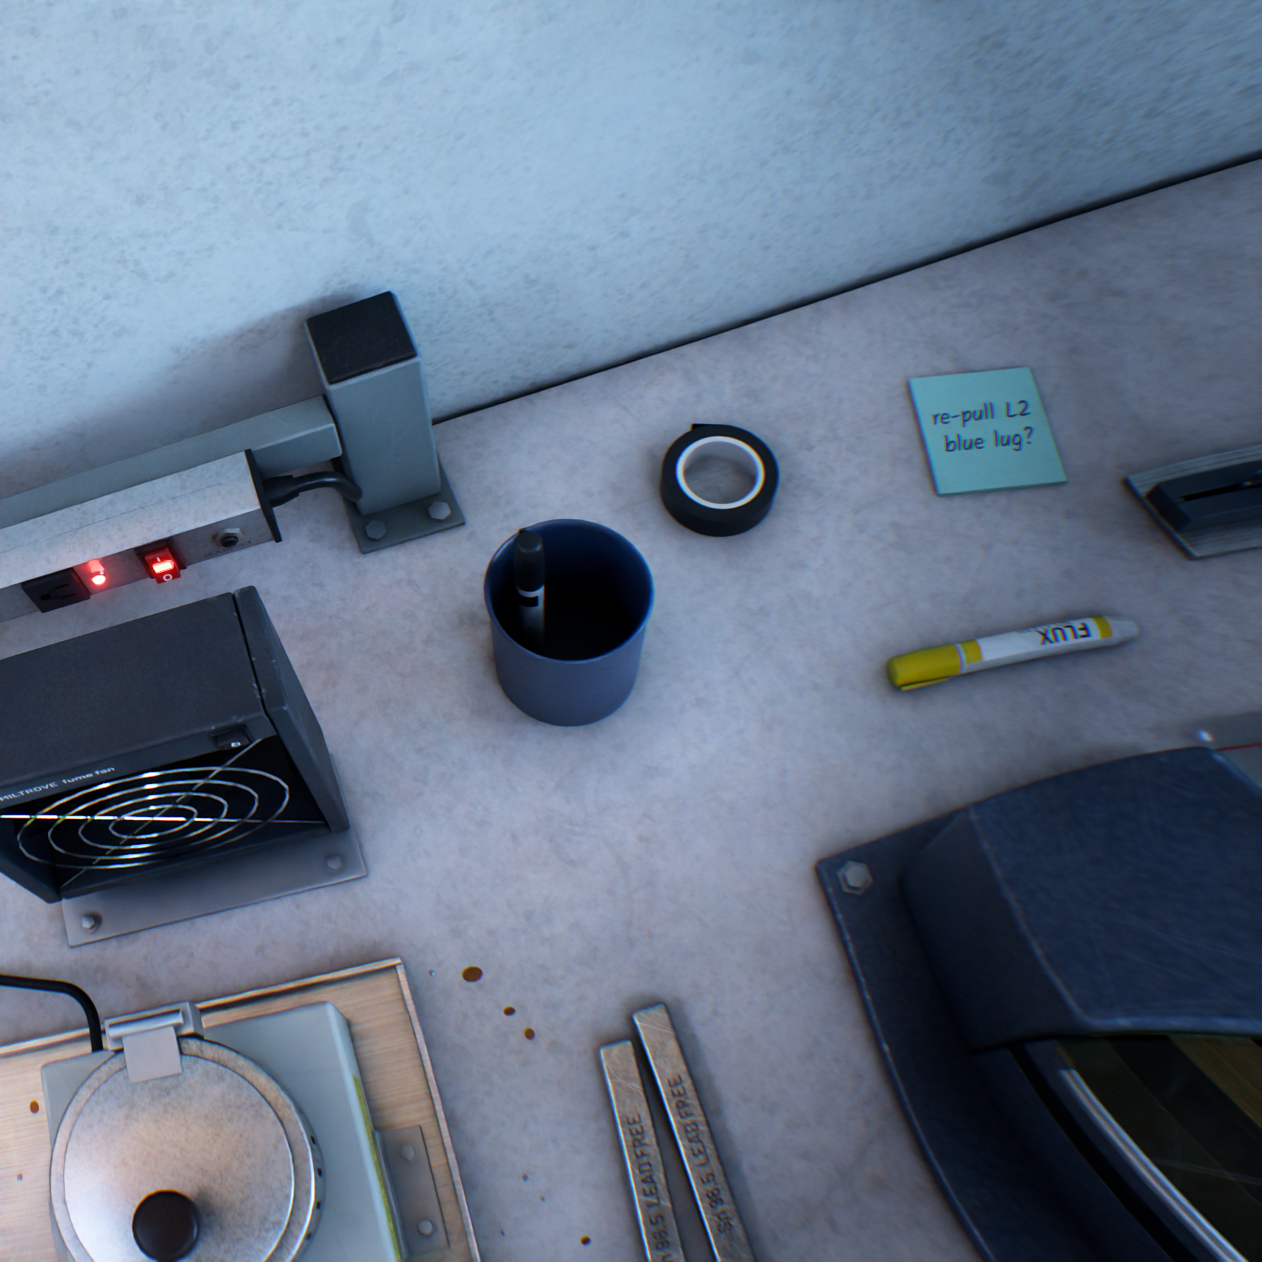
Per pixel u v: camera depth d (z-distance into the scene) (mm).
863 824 597
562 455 750
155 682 532
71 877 673
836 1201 523
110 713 532
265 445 677
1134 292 663
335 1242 546
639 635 599
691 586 687
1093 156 664
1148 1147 426
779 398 718
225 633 531
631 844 637
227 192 607
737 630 667
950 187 672
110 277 644
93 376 711
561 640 695
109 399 731
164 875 709
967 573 632
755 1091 559
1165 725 563
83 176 585
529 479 750
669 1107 562
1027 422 650
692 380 743
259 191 609
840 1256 513
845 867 581
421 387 663
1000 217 701
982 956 481
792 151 634
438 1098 600
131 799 581
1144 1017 419
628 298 722
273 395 751
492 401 791
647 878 626
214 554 692
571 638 693
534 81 575
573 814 654
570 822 652
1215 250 661
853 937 565
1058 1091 455
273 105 566
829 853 598
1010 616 612
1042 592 611
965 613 623
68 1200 534
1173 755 450
